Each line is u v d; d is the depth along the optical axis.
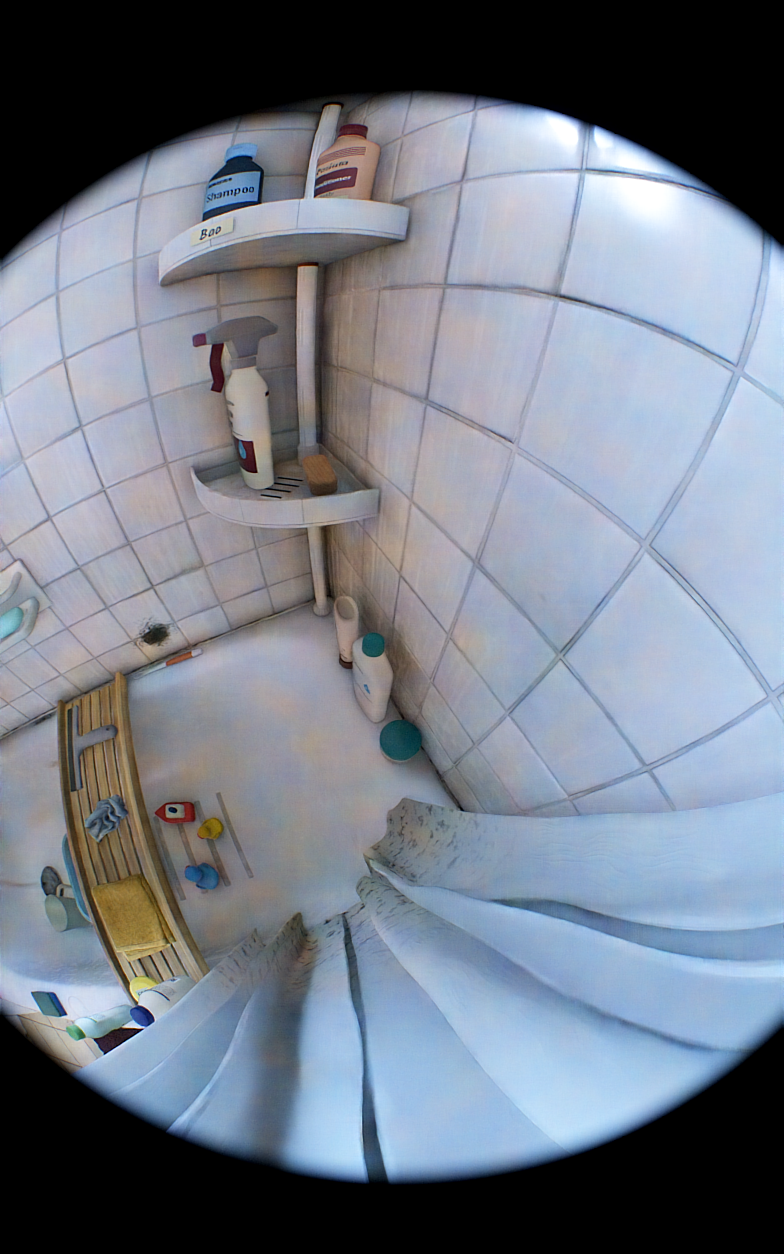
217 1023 0.095
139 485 0.359
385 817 0.547
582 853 0.189
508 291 0.122
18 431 0.165
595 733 0.213
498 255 0.105
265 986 0.166
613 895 0.125
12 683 0.376
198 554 0.513
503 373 0.163
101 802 0.404
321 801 0.647
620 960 0.050
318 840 0.638
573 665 0.215
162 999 0.170
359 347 0.278
